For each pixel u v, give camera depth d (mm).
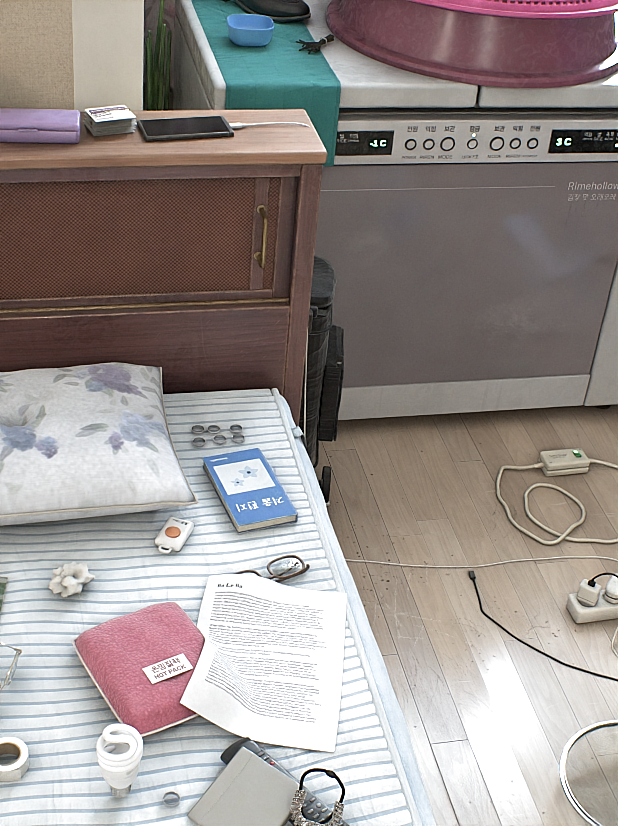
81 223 2114
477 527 2866
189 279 2220
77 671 1706
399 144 2675
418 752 2329
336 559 1956
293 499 2041
